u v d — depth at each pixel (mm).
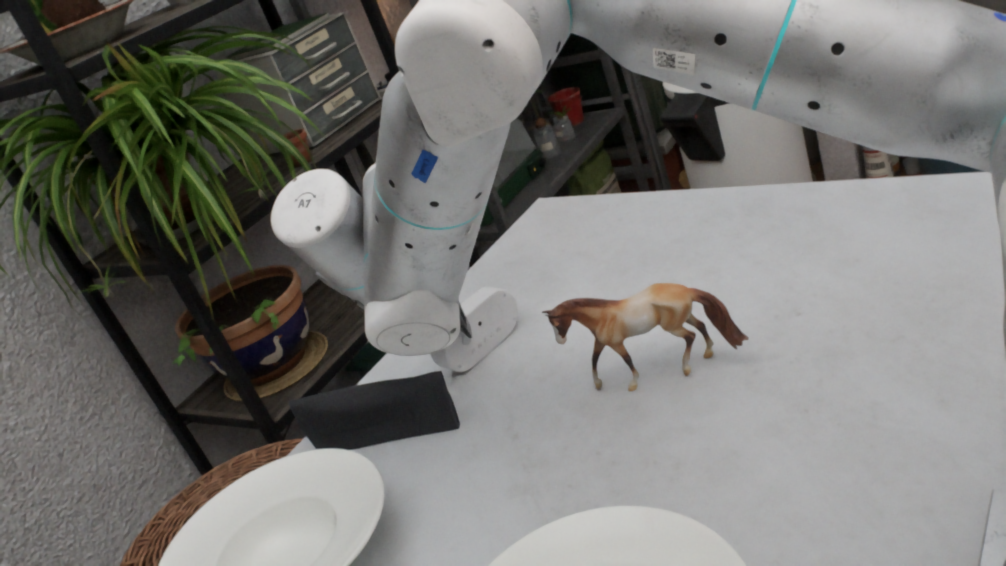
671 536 804
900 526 806
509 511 998
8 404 1678
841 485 870
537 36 573
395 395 1160
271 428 1730
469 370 1287
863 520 825
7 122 1542
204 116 1612
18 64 1709
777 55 551
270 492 1088
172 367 1976
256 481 1105
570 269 1454
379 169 735
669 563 786
